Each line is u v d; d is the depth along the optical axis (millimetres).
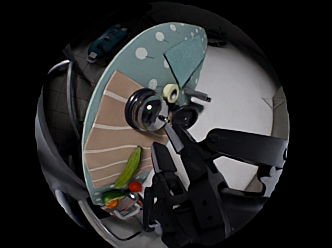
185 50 166
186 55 184
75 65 229
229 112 304
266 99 140
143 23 329
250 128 230
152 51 114
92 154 123
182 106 227
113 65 85
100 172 154
